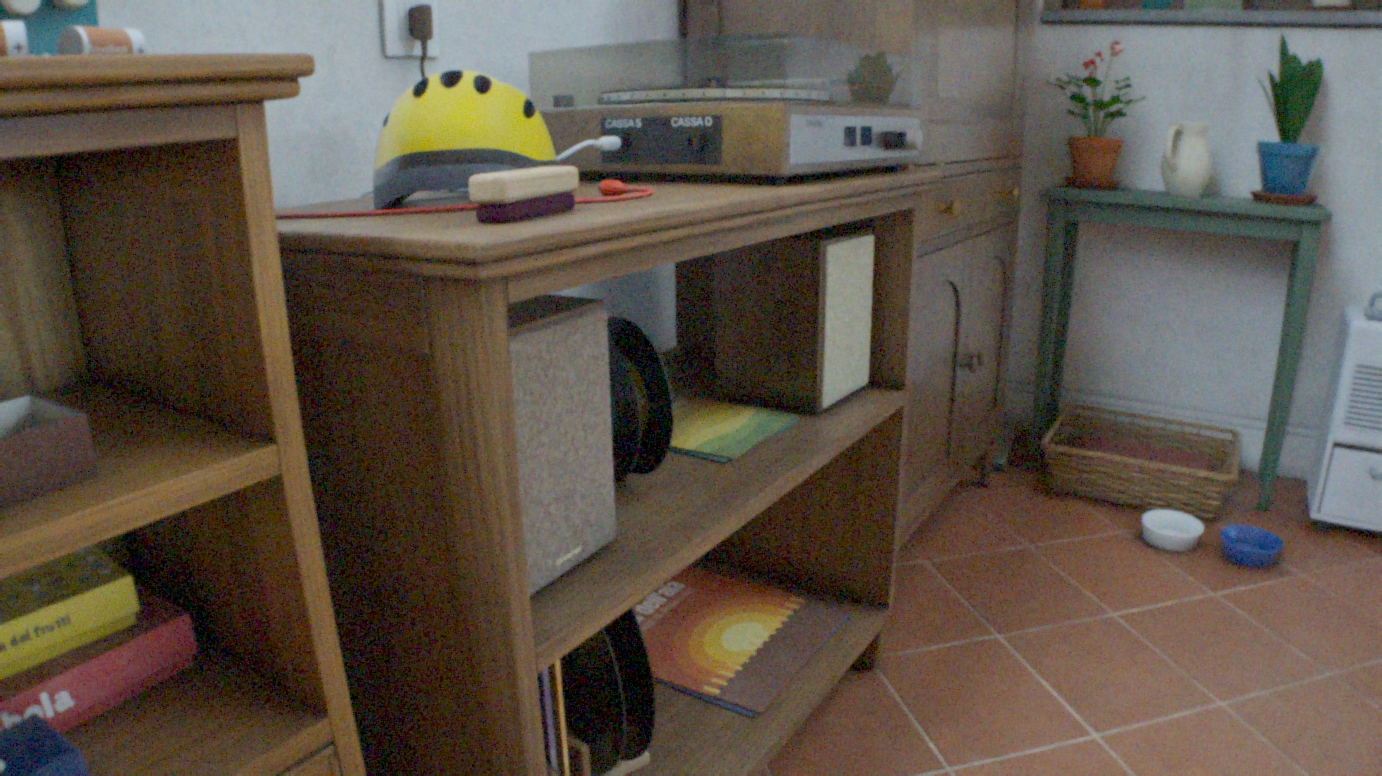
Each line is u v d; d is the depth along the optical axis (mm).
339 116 965
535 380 702
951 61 1426
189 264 591
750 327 1224
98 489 501
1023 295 2455
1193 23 2020
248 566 655
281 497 593
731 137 924
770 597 1459
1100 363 2379
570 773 850
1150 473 1957
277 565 624
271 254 551
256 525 627
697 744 1116
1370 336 1680
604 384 786
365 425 698
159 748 598
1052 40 2218
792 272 1163
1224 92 2015
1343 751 1153
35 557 449
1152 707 1301
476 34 1111
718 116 923
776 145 898
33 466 484
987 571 1756
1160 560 1761
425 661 741
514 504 630
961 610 1618
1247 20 1918
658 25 1426
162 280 621
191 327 611
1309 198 1810
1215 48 1998
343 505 748
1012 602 1636
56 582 643
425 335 617
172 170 573
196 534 698
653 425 943
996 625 1562
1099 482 2039
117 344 699
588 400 768
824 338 1168
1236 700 1298
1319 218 1718
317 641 627
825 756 1247
